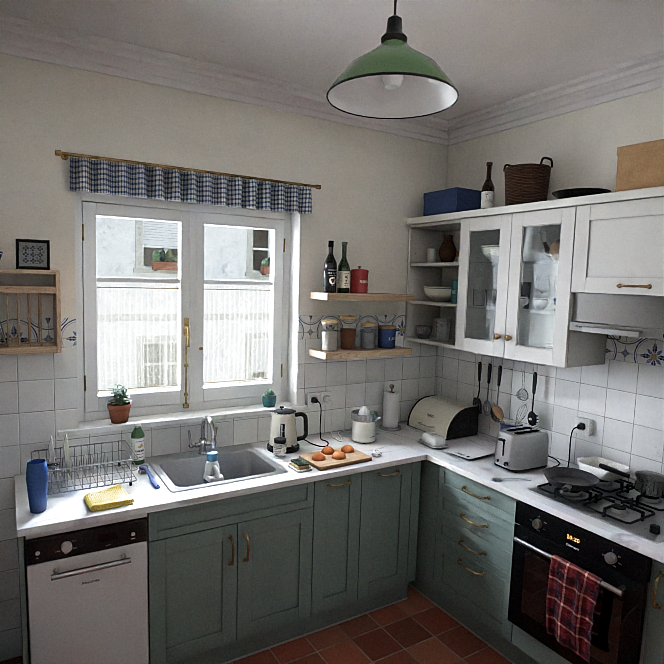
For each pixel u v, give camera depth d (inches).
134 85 101.33
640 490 92.14
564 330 99.80
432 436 121.91
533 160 120.23
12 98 91.32
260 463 111.04
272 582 101.50
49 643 80.91
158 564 89.21
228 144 112.03
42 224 95.66
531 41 89.52
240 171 113.97
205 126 109.15
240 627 98.49
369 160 130.70
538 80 106.47
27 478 80.84
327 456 110.76
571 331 99.93
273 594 101.88
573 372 112.82
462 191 126.74
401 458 113.28
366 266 133.29
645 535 79.76
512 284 109.83
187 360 116.57
